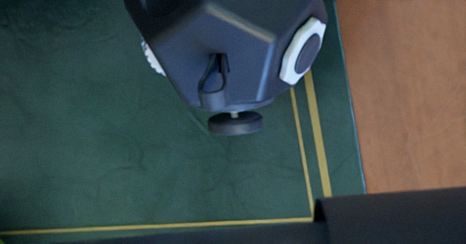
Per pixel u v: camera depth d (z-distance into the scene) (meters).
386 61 0.344
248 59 0.317
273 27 0.313
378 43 0.344
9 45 0.400
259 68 0.318
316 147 0.359
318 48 0.330
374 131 0.350
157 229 0.390
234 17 0.310
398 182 0.350
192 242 0.063
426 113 0.342
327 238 0.062
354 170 0.355
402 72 0.343
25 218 0.412
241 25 0.311
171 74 0.322
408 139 0.346
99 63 0.386
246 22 0.311
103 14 0.382
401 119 0.346
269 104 0.363
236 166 0.372
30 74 0.399
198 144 0.376
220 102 0.308
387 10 0.341
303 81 0.356
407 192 0.066
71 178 0.400
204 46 0.316
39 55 0.396
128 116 0.386
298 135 0.360
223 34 0.313
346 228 0.059
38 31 0.394
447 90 0.338
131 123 0.386
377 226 0.059
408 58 0.341
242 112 0.344
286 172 0.365
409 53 0.341
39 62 0.396
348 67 0.350
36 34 0.395
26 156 0.407
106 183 0.395
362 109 0.350
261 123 0.338
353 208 0.062
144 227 0.392
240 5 0.312
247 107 0.330
